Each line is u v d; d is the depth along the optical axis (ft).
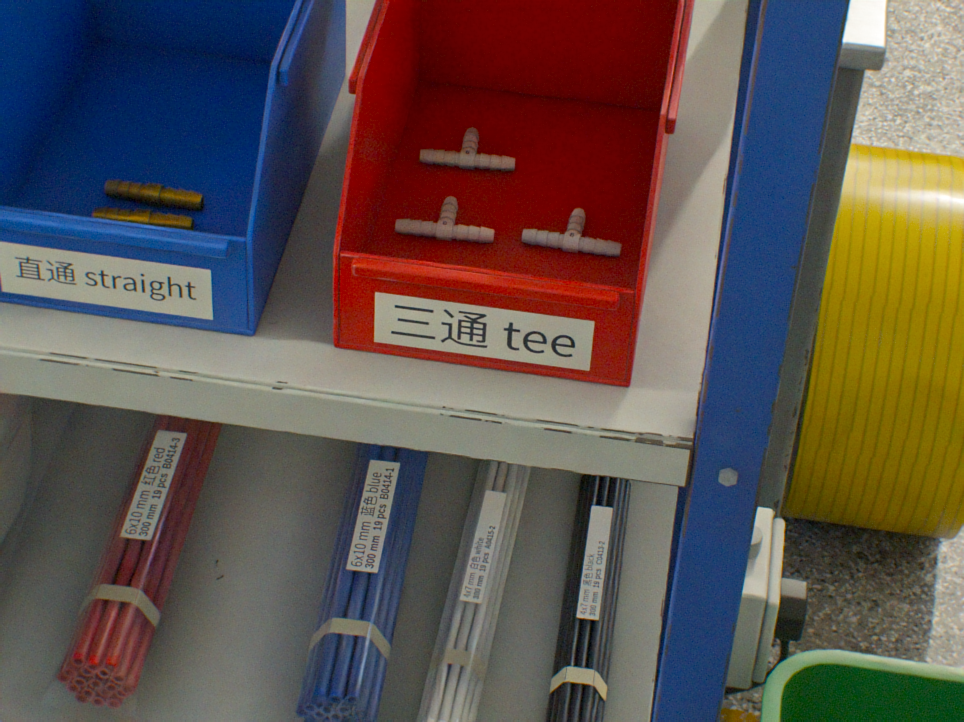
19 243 3.646
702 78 4.321
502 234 3.916
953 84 9.070
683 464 3.598
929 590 7.001
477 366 3.672
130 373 3.652
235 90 4.200
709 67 4.349
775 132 3.148
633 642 4.758
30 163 3.980
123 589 4.603
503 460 3.653
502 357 3.647
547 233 3.876
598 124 4.172
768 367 3.436
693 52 4.385
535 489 5.084
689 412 3.617
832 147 5.062
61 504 4.984
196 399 3.668
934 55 9.219
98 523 4.946
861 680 5.148
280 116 3.666
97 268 3.654
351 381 3.635
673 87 3.593
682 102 4.258
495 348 3.637
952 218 6.525
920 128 8.834
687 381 3.672
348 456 5.136
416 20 4.098
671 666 3.922
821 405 6.475
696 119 4.219
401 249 3.872
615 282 3.832
